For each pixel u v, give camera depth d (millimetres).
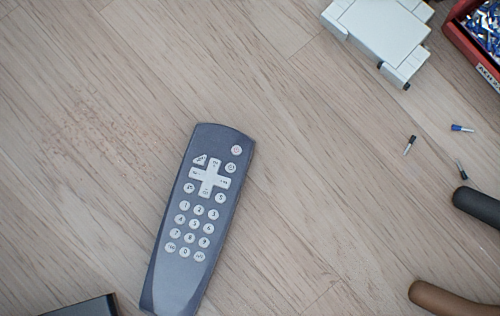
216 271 918
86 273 914
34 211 924
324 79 958
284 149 943
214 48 960
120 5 966
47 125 941
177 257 897
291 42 964
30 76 950
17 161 933
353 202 935
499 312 898
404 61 945
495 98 959
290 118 949
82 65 953
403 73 943
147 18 964
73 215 925
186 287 892
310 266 922
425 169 943
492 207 916
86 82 950
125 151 938
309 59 961
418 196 938
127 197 929
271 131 946
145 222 925
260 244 924
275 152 942
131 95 949
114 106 946
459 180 942
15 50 954
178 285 893
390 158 944
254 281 918
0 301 907
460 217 935
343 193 936
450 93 959
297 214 931
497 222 917
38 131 939
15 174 931
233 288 916
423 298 900
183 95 950
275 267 921
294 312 913
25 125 940
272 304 914
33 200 926
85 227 923
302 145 944
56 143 937
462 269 925
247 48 961
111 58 955
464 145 949
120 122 943
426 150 947
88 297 910
